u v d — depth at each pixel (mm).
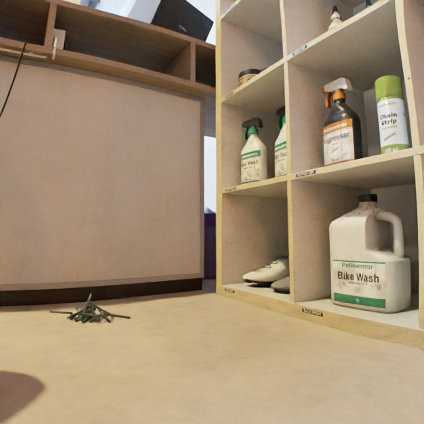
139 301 1066
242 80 1175
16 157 974
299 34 970
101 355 578
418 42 647
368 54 871
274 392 438
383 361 523
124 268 1123
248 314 892
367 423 346
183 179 1272
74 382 457
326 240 950
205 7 2410
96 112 1117
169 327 768
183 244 1249
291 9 964
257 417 372
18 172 975
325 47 851
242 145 1265
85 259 1059
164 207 1220
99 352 593
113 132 1143
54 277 1005
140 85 1206
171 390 447
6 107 966
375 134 1190
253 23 1287
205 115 1549
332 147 858
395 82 710
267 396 426
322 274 930
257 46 1352
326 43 831
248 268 1231
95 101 1118
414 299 841
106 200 1110
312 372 501
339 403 393
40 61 1026
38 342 626
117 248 1116
